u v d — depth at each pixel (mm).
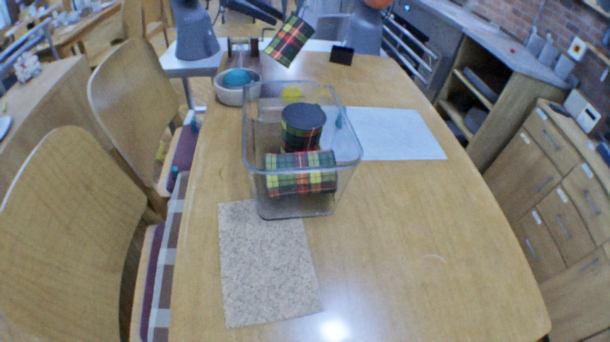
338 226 451
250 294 356
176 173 759
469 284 391
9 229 232
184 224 420
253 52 806
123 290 937
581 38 830
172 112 905
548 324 329
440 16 1320
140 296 559
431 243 443
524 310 354
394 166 566
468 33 1126
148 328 490
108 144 1002
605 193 632
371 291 378
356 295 372
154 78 772
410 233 454
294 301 357
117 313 454
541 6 1009
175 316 320
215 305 340
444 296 376
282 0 539
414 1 1557
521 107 1079
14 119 476
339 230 446
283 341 319
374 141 613
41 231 306
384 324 344
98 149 468
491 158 1413
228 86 624
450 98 1547
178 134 964
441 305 366
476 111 1360
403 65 2184
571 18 850
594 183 693
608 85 727
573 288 750
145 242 659
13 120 473
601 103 803
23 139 483
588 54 813
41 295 262
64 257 351
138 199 615
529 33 1177
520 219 1146
